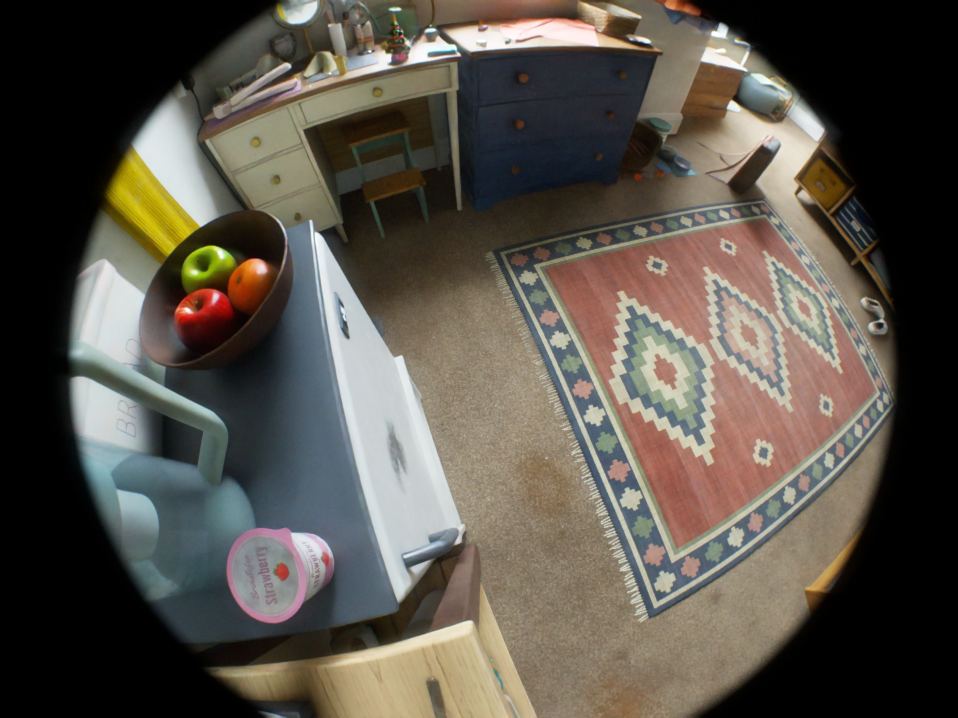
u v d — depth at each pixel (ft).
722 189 5.629
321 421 0.968
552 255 4.741
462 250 4.794
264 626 0.715
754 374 3.996
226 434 0.722
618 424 3.756
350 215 5.141
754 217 5.316
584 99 3.788
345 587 0.781
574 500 3.443
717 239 4.994
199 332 0.865
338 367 1.109
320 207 4.016
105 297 0.746
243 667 0.680
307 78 2.765
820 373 3.993
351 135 3.829
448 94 3.303
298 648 1.936
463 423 3.788
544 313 4.344
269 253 1.141
